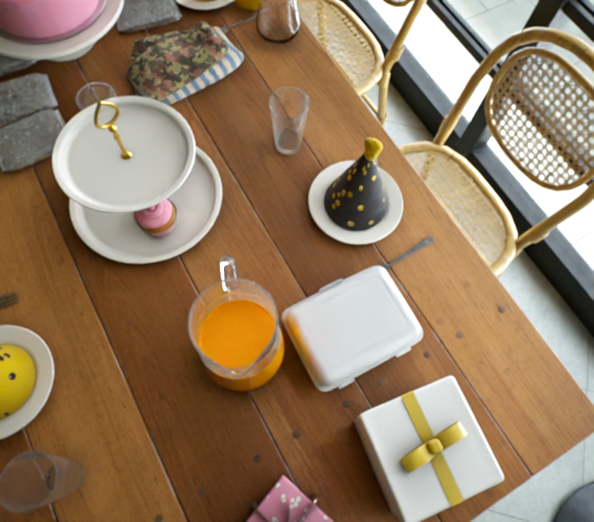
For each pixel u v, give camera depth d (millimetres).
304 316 737
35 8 834
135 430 732
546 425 764
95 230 844
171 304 808
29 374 732
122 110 782
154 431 733
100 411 740
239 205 885
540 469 739
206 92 978
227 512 697
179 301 811
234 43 1031
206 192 883
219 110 963
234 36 1039
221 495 705
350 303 749
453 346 805
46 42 885
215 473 715
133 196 724
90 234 838
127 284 818
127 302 806
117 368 765
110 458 716
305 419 749
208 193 883
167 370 767
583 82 947
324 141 948
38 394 730
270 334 674
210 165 892
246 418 746
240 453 727
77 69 984
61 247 837
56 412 736
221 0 1055
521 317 830
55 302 800
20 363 724
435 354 798
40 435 723
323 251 858
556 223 1098
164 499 699
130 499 697
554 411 773
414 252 864
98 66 989
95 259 832
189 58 950
